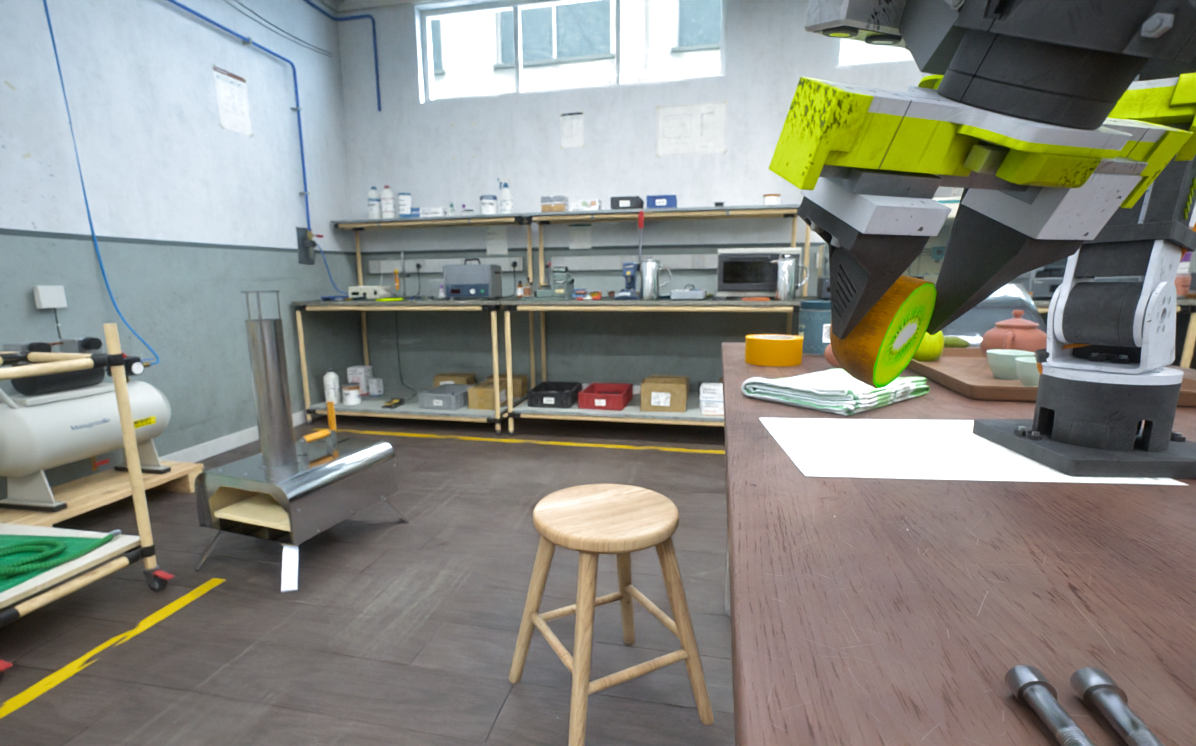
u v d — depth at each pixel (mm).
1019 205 250
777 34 3350
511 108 3762
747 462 541
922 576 333
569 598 1662
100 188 2453
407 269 4096
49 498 2041
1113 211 249
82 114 2384
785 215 3454
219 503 1884
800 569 343
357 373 3953
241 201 3170
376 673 1345
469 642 1460
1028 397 775
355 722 1196
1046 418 562
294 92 3537
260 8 3263
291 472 1784
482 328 4092
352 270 4172
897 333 268
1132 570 339
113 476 2399
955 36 236
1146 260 485
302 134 3617
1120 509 425
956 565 345
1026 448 543
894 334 266
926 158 213
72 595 1697
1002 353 910
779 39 3353
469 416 3406
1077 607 301
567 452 3050
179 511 2300
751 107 3452
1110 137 207
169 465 2529
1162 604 305
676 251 3705
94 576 1538
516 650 1295
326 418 3828
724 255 3114
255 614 1586
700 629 1506
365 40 3889
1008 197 253
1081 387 519
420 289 4140
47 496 2042
